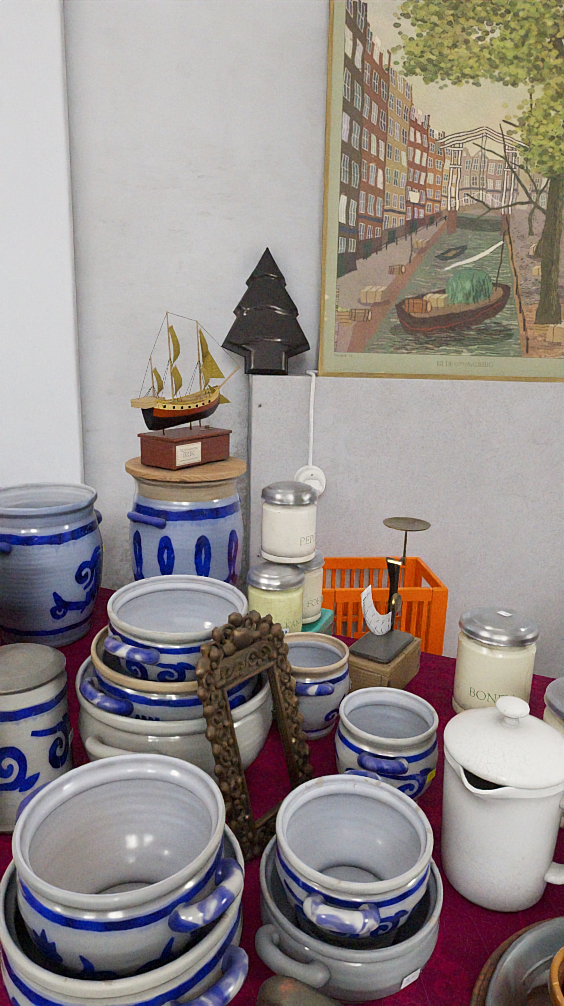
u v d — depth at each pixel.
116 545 1.560
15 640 1.157
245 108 1.363
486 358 1.438
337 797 0.640
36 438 1.448
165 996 0.455
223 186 1.394
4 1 1.247
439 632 1.328
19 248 1.352
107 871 0.577
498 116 1.356
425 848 0.553
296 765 0.772
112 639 0.719
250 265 1.438
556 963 0.489
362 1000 0.528
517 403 1.450
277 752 0.898
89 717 0.750
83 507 1.132
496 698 0.948
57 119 1.303
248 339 1.371
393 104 1.331
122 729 0.710
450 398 1.432
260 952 0.524
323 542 1.483
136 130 1.352
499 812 0.623
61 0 1.274
